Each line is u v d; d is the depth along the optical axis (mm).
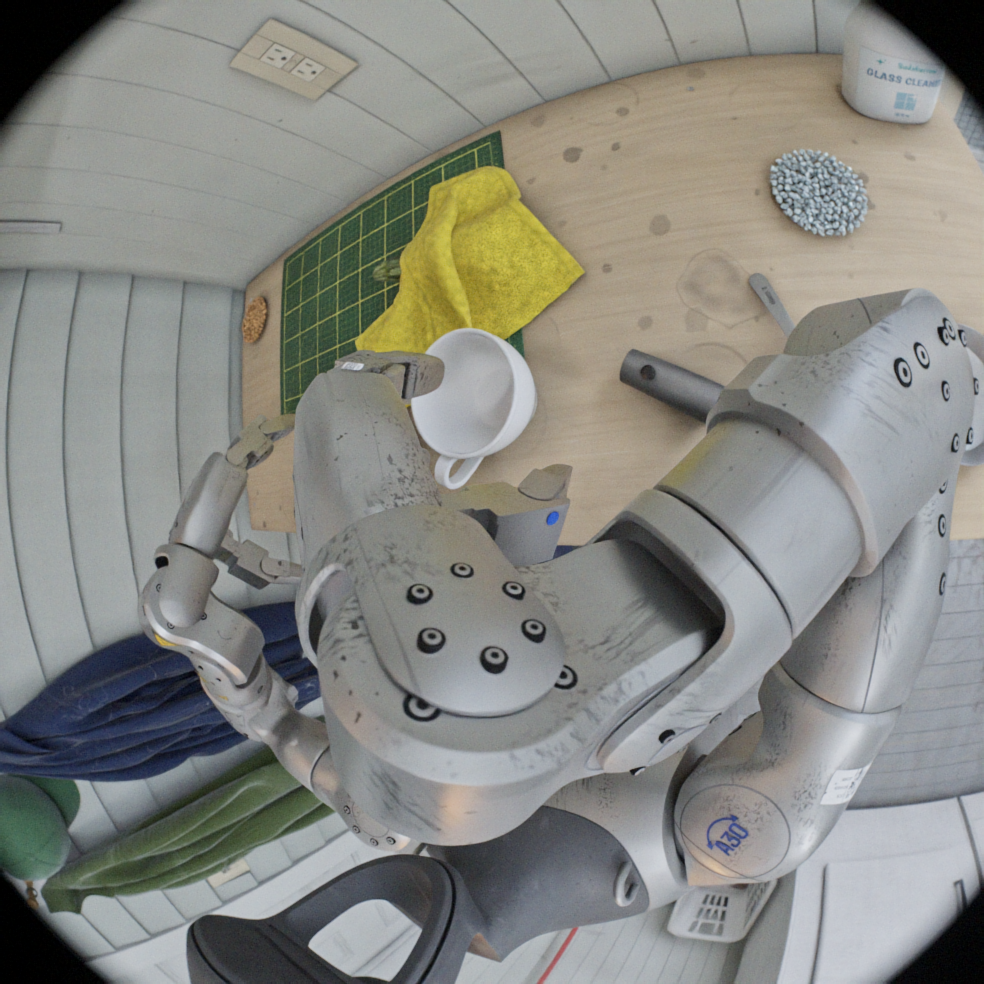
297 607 96
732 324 299
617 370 358
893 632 94
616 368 359
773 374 91
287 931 104
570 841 161
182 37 136
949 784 627
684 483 97
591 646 82
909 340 72
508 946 125
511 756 58
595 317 362
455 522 101
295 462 144
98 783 408
